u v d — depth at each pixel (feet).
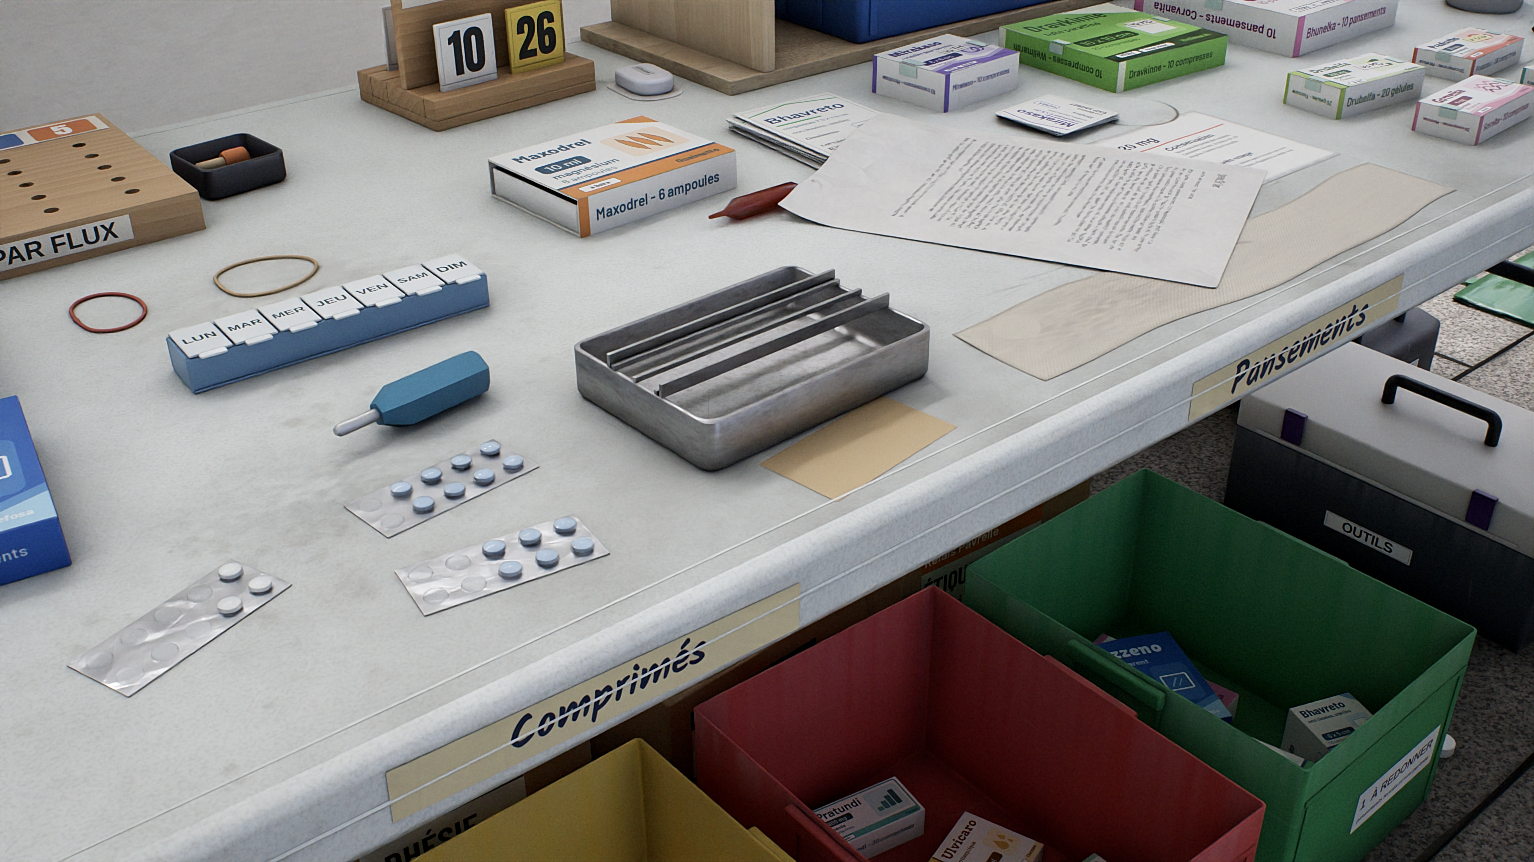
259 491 2.193
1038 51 4.031
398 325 2.642
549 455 2.277
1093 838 4.607
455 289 2.686
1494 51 3.962
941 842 4.816
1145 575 5.661
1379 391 6.253
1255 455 6.322
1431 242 2.993
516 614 1.928
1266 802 4.233
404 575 2.000
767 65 3.890
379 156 3.471
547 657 1.850
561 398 2.436
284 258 2.951
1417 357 7.118
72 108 3.932
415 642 1.878
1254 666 5.388
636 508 2.146
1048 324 2.658
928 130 3.474
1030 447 2.316
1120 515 5.495
